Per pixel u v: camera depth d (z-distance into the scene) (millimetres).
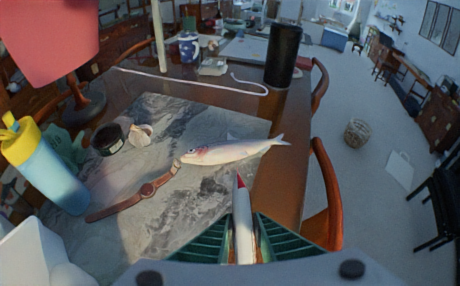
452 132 1182
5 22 100
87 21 281
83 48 310
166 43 908
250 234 107
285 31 432
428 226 913
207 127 435
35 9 141
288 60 495
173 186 325
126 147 382
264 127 443
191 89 563
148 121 443
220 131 427
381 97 2377
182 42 619
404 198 1149
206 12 2612
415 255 776
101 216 245
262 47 811
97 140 353
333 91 2273
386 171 1362
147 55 786
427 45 1791
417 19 1925
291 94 569
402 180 1271
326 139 1613
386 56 2932
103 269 205
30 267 114
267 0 5581
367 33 4248
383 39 2617
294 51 477
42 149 170
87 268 198
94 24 315
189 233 268
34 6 134
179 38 610
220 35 1019
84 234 238
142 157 366
